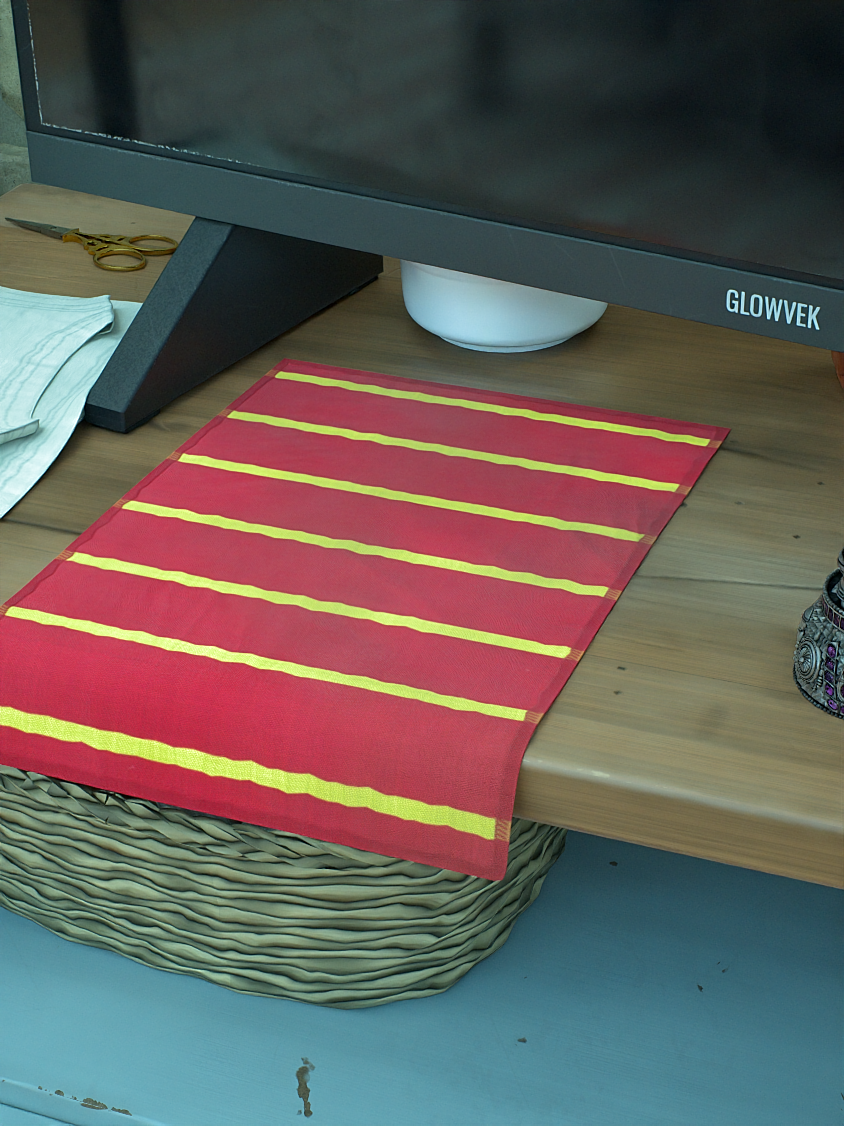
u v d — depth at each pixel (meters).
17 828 0.897
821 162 0.729
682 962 0.930
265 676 0.695
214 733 0.692
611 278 0.795
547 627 0.721
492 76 0.785
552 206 0.797
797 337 0.764
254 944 0.881
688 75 0.742
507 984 0.920
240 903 0.866
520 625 0.723
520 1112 0.852
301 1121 0.850
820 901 0.965
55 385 0.889
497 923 0.913
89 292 0.998
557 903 0.968
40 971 0.934
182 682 0.698
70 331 0.925
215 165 0.878
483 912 0.891
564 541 0.774
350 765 0.675
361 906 0.852
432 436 0.852
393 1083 0.868
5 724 0.720
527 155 0.792
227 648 0.712
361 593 0.744
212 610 0.736
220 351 0.902
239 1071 0.876
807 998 0.908
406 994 0.901
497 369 0.911
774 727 0.668
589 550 0.767
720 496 0.805
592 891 0.975
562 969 0.928
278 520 0.793
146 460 0.842
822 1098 0.855
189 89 0.866
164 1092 0.866
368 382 0.899
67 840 0.890
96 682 0.706
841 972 0.922
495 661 0.703
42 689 0.712
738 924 0.952
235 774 0.691
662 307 0.789
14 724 0.718
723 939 0.943
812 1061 0.874
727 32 0.726
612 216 0.784
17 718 0.717
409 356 0.925
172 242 1.049
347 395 0.888
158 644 0.715
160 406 0.875
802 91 0.721
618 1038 0.889
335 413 0.873
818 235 0.742
